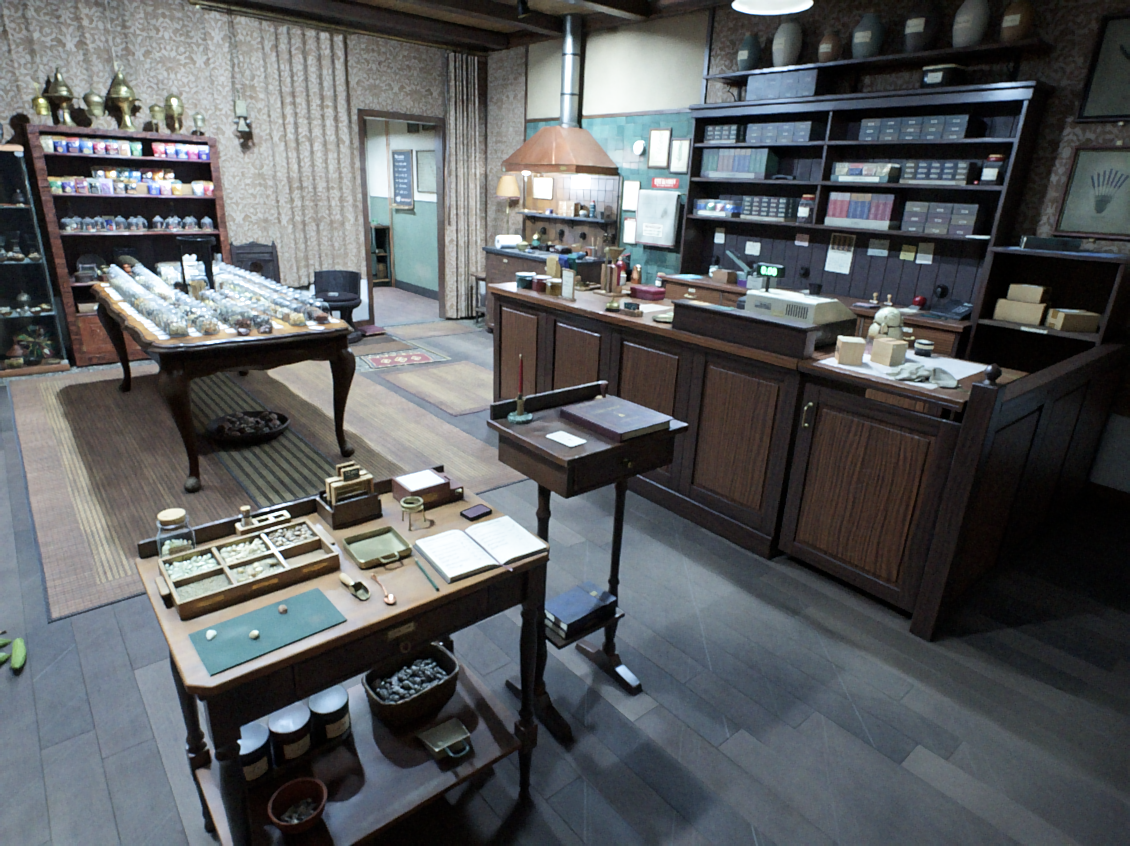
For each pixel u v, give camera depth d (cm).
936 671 230.8
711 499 316.1
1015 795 183.8
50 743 186.5
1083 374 289.2
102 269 528.0
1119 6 325.7
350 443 402.7
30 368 505.9
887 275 431.8
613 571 210.7
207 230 562.2
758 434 289.0
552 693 213.1
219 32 550.1
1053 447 292.6
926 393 228.3
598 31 585.3
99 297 412.4
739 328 286.0
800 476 276.5
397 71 656.2
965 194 389.2
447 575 136.6
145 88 533.2
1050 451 291.1
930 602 242.3
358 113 643.1
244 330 327.3
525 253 636.6
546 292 393.7
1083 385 298.4
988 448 223.7
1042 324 356.2
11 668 213.4
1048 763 194.8
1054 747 200.6
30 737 188.2
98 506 315.5
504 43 670.4
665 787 181.4
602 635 241.6
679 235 558.0
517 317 409.3
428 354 612.0
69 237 527.1
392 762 159.5
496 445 411.0
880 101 390.9
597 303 371.5
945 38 384.5
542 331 392.2
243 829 120.8
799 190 467.1
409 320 759.2
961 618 260.8
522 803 174.8
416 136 853.5
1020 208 371.6
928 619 244.0
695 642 240.0
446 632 140.6
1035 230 368.6
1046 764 194.4
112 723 194.1
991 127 373.2
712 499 315.7
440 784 154.2
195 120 538.3
